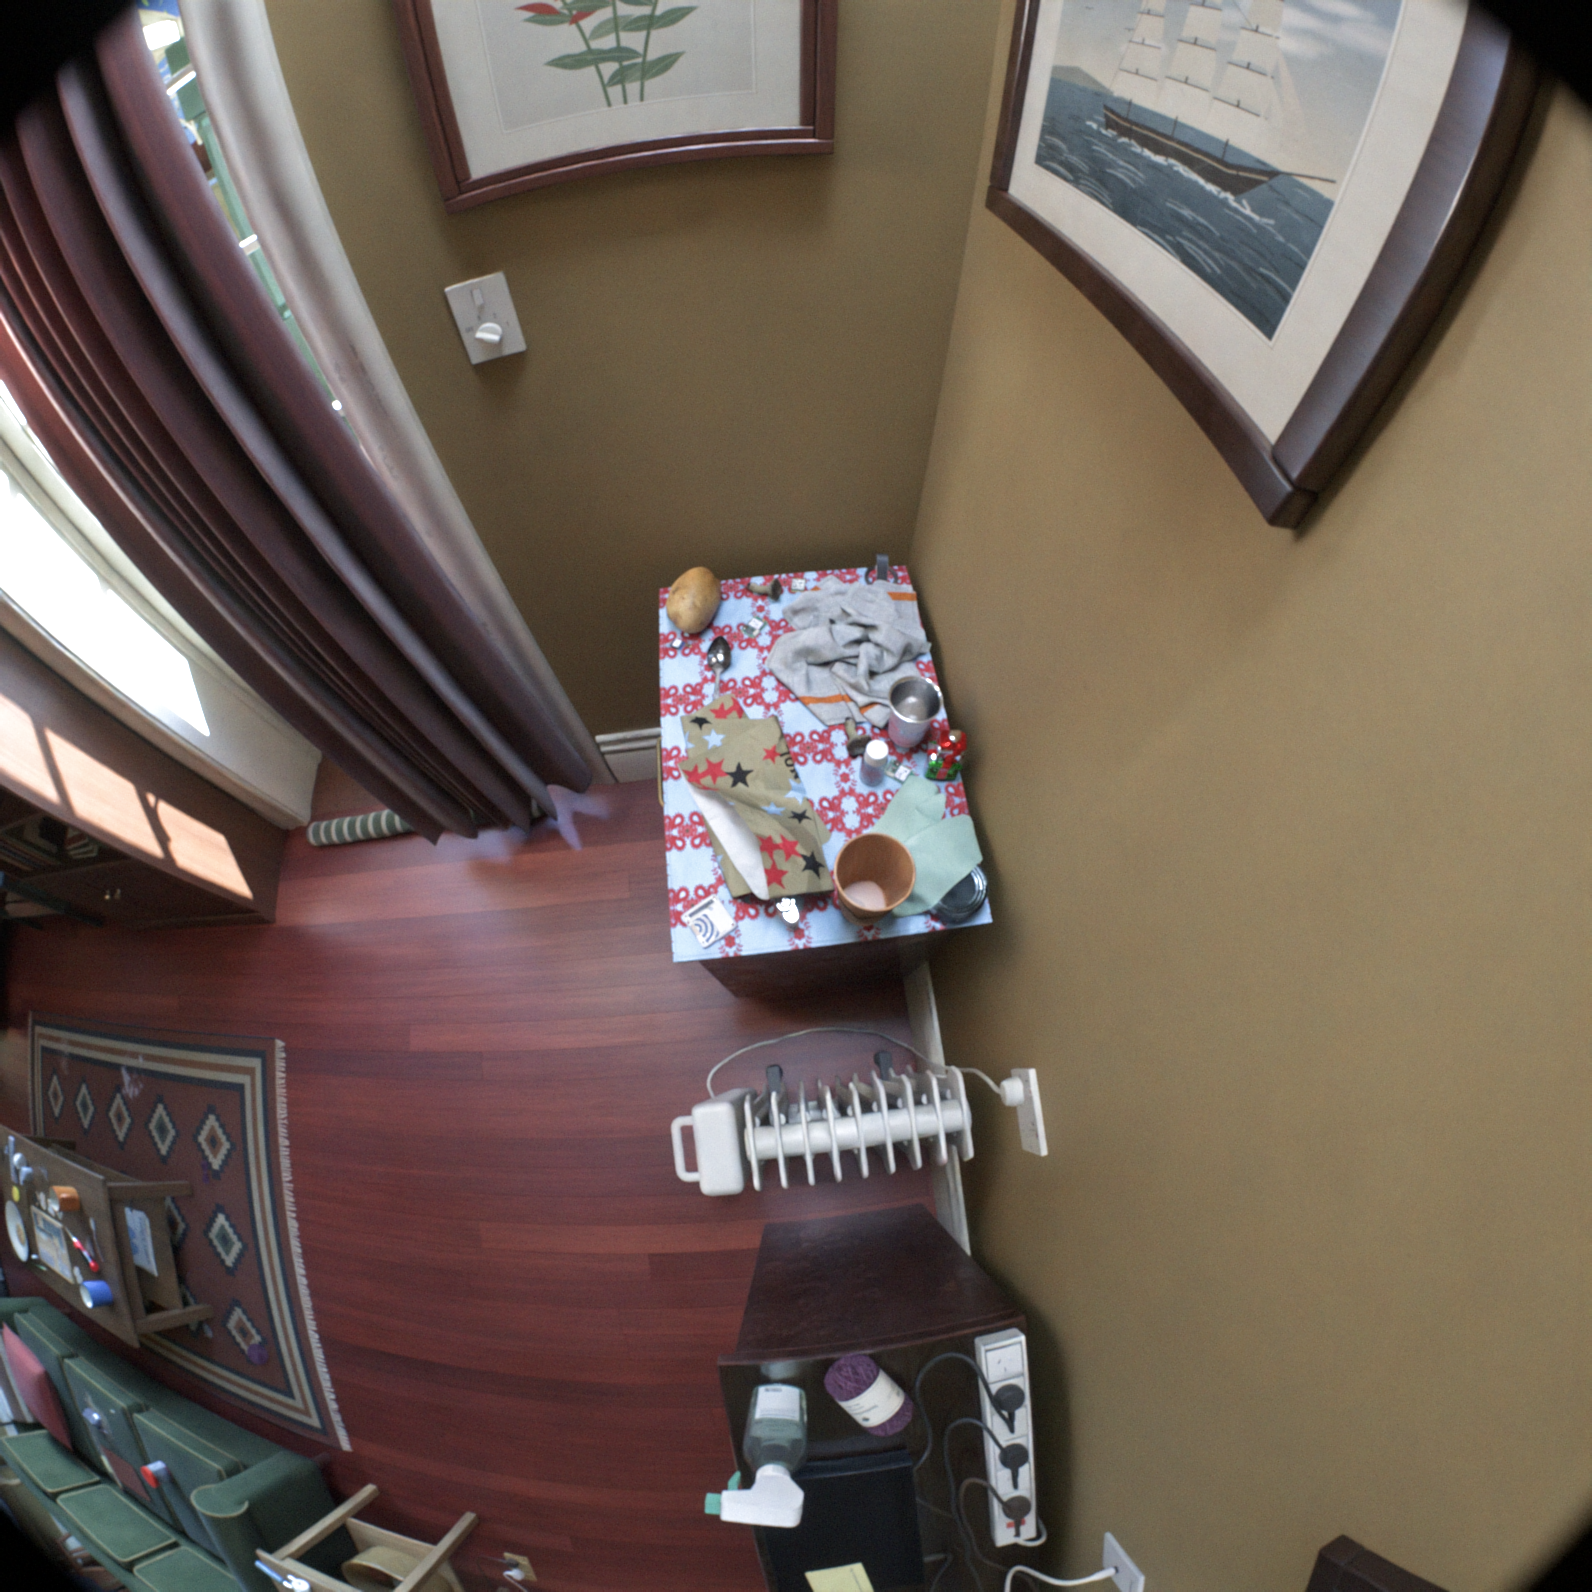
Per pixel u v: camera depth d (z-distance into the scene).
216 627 0.736
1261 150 0.143
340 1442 0.961
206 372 0.372
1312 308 0.177
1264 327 0.214
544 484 0.827
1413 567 0.187
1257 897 0.339
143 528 0.524
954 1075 0.926
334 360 0.523
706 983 1.561
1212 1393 0.310
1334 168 0.112
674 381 0.708
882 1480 0.511
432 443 0.705
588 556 0.986
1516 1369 0.075
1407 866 0.217
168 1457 0.490
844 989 1.558
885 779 0.905
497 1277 1.259
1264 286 0.199
